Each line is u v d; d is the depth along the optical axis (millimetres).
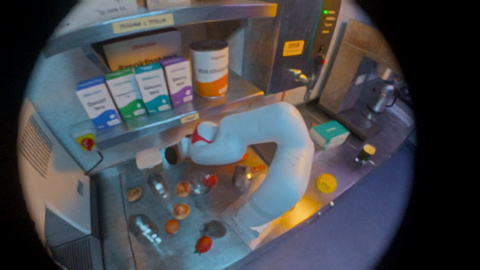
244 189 826
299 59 691
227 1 450
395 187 1758
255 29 658
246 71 819
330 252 1372
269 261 1360
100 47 455
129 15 327
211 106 574
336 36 984
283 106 331
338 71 1045
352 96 1120
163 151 951
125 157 887
